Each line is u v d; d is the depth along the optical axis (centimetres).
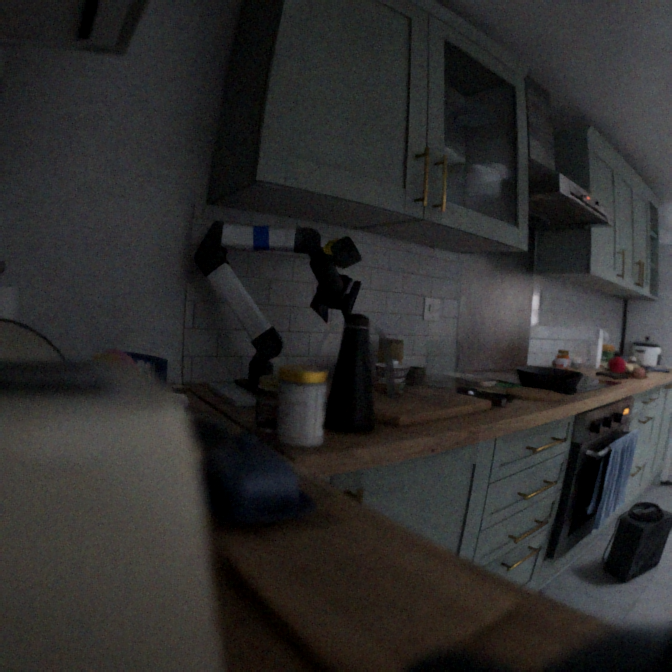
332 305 115.3
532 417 109.8
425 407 101.6
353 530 42.2
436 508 97.1
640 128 192.7
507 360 206.5
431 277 169.8
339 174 102.4
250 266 125.9
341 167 103.5
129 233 104.9
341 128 102.4
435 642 24.9
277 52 88.8
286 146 93.4
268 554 36.0
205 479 52.4
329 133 100.5
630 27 112.0
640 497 250.1
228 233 106.1
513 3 120.6
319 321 141.5
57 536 13.6
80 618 13.8
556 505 137.8
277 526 44.7
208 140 114.5
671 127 178.3
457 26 123.6
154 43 99.6
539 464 124.2
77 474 14.4
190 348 117.4
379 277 154.4
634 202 234.6
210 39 109.3
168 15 100.0
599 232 197.9
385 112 110.0
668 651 8.6
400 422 91.1
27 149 84.6
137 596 15.7
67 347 97.6
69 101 89.0
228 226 106.0
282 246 107.7
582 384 163.6
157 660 16.1
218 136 112.5
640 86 151.0
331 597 30.3
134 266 106.7
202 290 118.0
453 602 29.8
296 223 133.4
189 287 115.7
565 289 239.6
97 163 97.0
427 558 37.0
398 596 30.8
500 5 123.7
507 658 24.0
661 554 159.9
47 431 13.9
